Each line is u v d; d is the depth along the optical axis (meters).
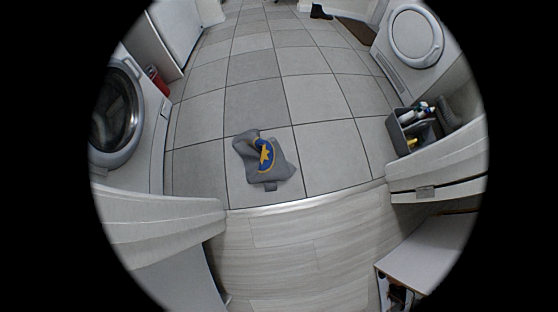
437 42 0.248
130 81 0.275
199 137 0.630
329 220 0.535
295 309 0.384
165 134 0.610
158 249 0.146
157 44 0.424
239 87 0.725
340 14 1.168
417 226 0.503
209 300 0.250
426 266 0.213
